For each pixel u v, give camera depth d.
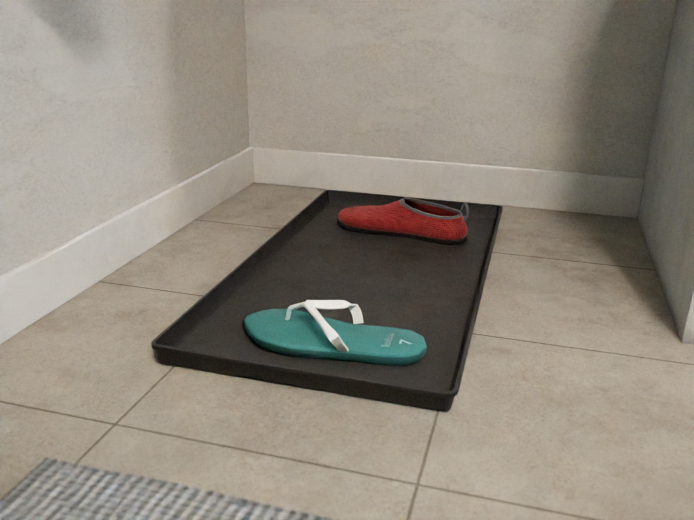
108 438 0.720
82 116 1.027
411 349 0.866
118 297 1.043
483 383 0.830
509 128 1.455
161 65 1.221
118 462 0.684
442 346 0.906
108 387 0.811
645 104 1.366
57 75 0.964
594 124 1.406
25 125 0.915
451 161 1.516
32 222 0.950
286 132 1.599
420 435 0.732
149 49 1.178
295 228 1.311
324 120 1.562
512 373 0.852
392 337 0.896
